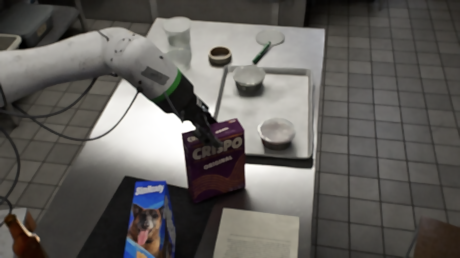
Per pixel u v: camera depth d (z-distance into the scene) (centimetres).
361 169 253.1
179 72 106.3
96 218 128.0
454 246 167.3
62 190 135.7
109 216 127.8
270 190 132.8
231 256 117.8
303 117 154.4
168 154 144.6
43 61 101.7
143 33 362.4
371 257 214.4
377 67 319.6
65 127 286.2
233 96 163.8
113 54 101.1
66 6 351.6
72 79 107.0
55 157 267.9
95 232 124.2
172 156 143.9
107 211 129.1
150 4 355.5
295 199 130.2
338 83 308.5
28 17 314.9
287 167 138.9
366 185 245.0
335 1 387.9
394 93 298.8
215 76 173.3
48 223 127.4
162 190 106.6
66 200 133.0
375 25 358.5
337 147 265.7
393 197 238.8
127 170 140.4
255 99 162.2
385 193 240.8
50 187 251.7
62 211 130.2
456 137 268.4
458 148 262.1
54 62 102.7
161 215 101.5
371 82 307.9
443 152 260.3
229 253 118.4
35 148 273.8
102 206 130.9
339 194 241.2
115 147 147.7
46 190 250.3
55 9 348.8
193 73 175.2
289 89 165.6
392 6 378.2
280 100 161.3
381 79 309.8
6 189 251.9
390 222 227.9
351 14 371.8
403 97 295.6
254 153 140.1
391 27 355.6
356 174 250.6
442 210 232.1
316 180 248.4
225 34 194.3
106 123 156.2
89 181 137.8
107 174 139.5
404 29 352.8
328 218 230.6
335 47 339.2
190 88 108.3
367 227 226.2
